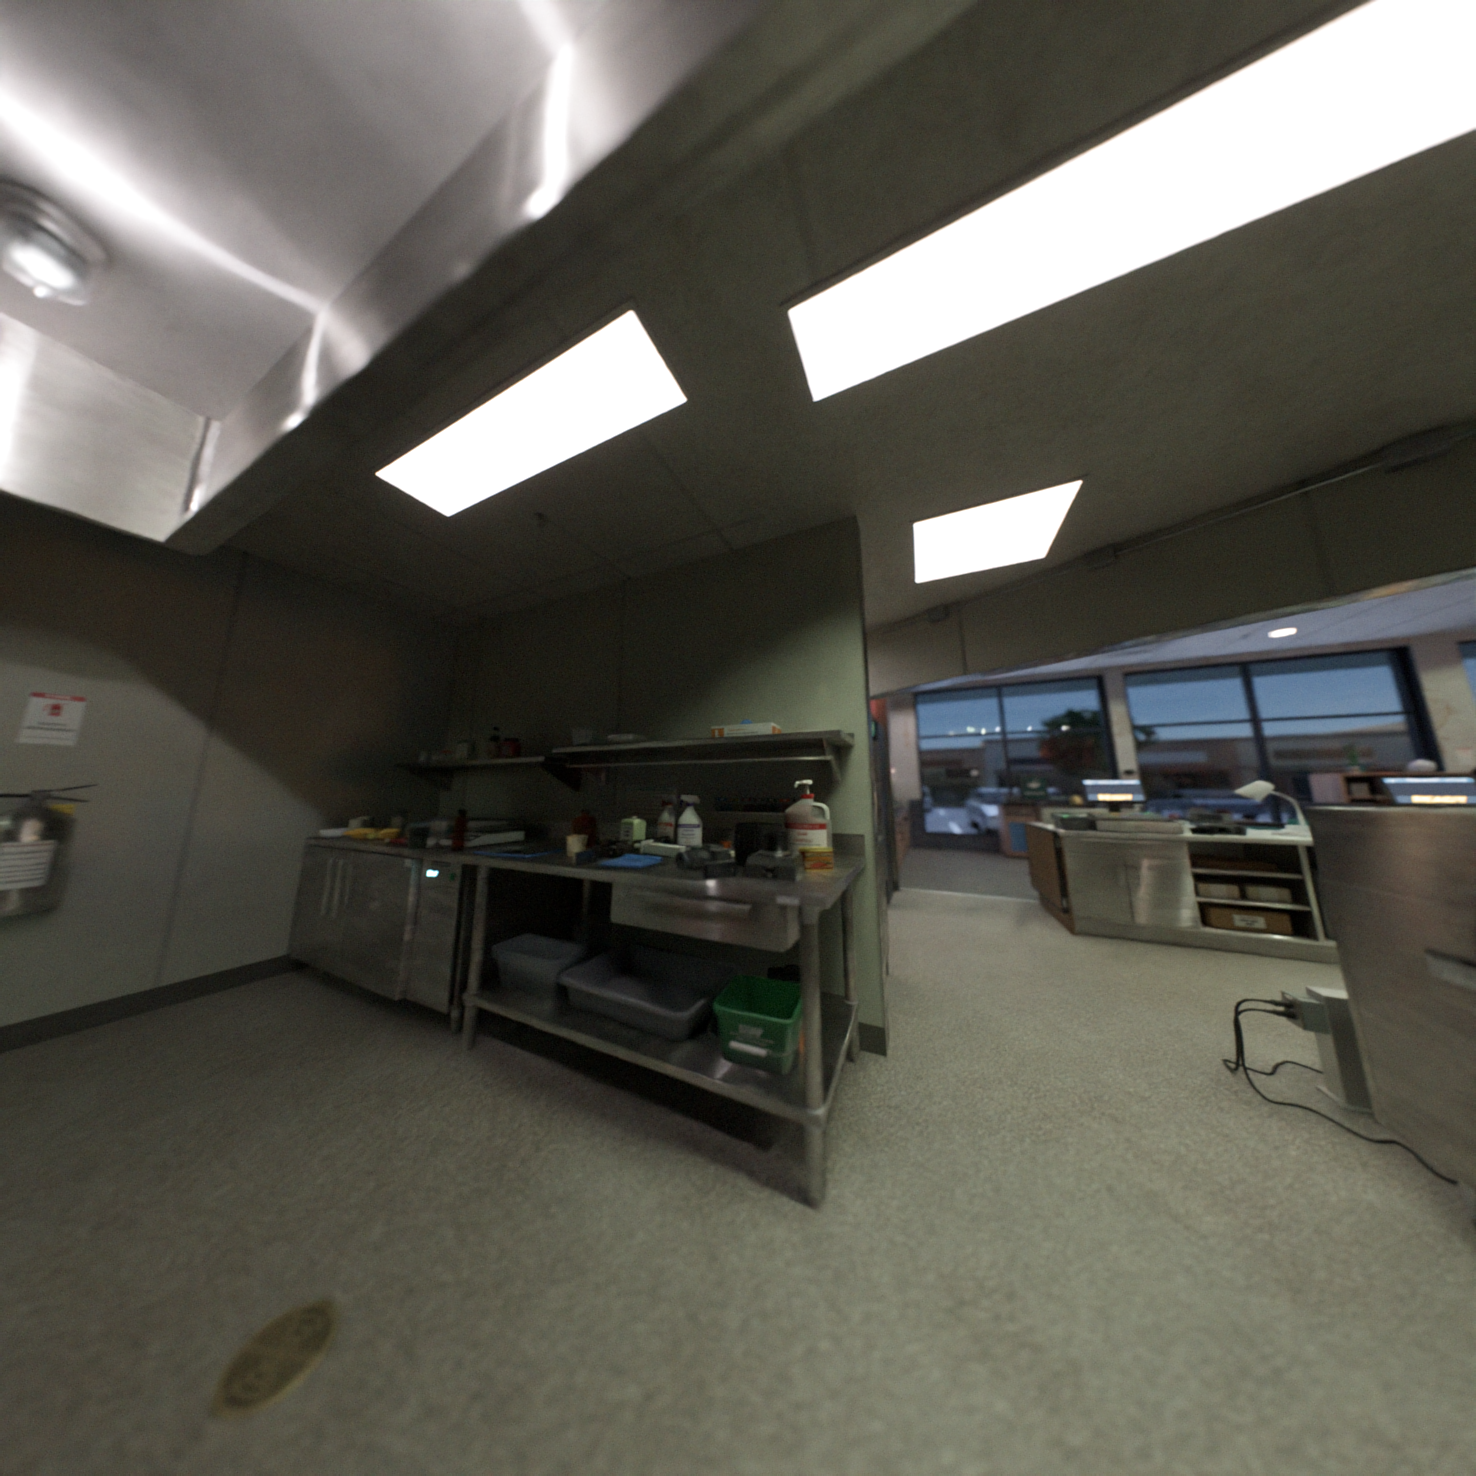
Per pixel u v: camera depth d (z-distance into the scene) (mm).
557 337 1069
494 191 627
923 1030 1574
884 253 895
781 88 390
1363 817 950
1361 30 633
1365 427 1327
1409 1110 902
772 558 1901
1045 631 2160
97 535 1663
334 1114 1157
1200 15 625
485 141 668
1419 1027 870
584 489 1608
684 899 1073
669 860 1399
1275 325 1039
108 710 1657
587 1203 909
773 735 1453
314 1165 999
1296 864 2308
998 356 1114
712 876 1098
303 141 676
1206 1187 949
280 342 979
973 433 1353
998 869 4891
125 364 1031
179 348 993
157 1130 1101
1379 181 794
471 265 524
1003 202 818
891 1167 998
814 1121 916
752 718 1827
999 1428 588
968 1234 847
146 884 1709
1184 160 763
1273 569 1584
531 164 587
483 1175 975
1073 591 2080
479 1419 596
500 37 583
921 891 3791
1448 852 799
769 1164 1005
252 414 1051
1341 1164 1009
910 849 6599
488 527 1841
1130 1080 1302
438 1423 592
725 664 1929
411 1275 773
